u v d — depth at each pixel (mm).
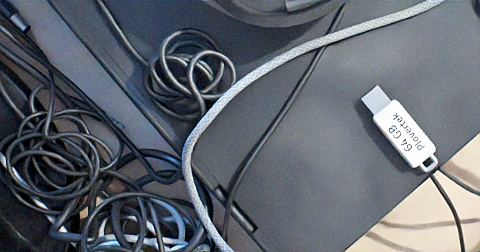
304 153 573
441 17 575
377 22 570
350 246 573
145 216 583
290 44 575
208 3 577
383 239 621
